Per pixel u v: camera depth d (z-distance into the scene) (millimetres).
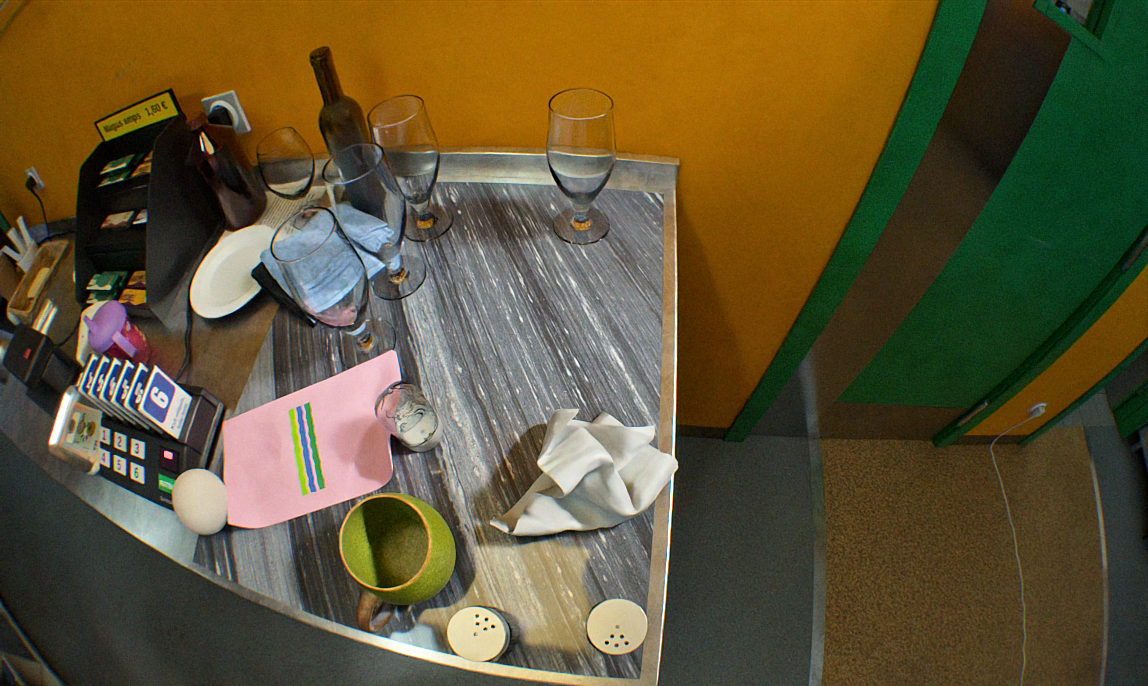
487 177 674
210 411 443
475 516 423
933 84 446
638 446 422
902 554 1194
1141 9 181
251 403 476
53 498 1114
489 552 405
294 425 463
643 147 633
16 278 634
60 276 611
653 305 551
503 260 586
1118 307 671
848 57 463
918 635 1042
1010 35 357
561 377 501
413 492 433
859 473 1348
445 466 448
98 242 543
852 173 609
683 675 1054
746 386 1151
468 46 519
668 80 541
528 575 395
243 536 392
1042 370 922
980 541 1179
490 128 627
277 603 361
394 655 1061
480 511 426
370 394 485
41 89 415
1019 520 1195
